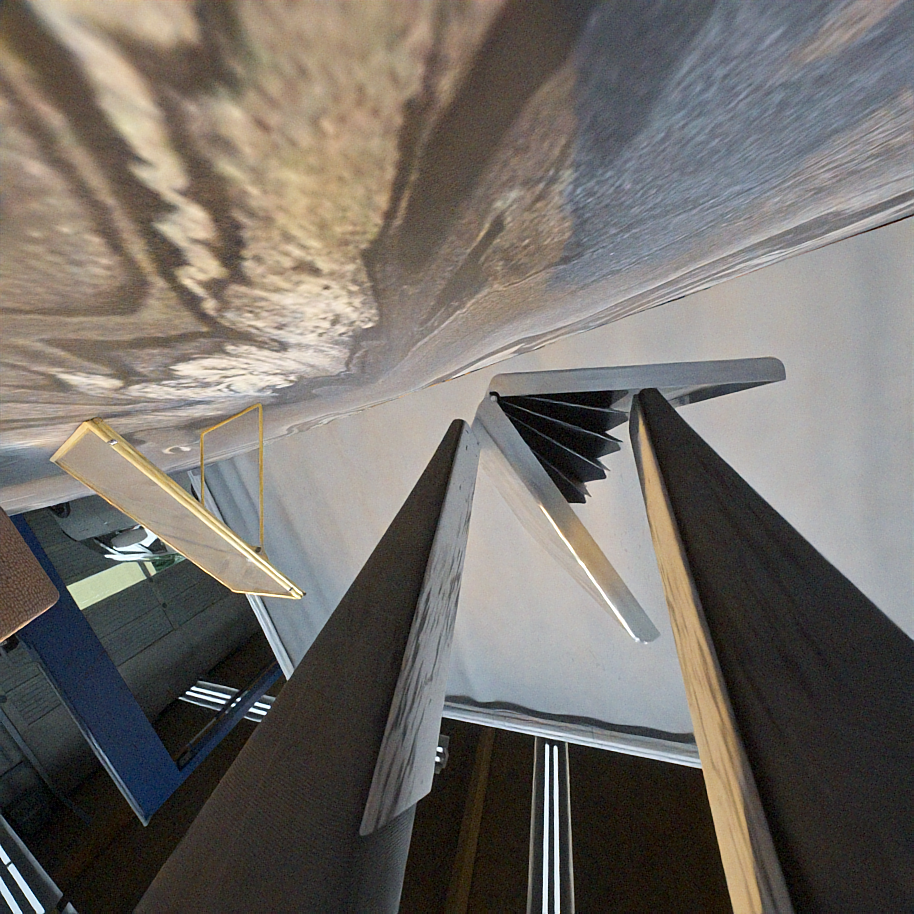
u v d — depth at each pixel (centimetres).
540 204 7.9
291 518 66.9
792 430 31.6
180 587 587.4
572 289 16.7
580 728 52.3
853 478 31.0
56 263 5.3
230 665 614.2
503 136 5.5
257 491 69.0
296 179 5.1
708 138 7.3
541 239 9.8
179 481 220.6
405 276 9.6
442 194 6.5
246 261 6.7
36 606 22.2
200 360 11.2
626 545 41.3
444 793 302.8
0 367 7.9
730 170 9.1
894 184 15.3
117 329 7.8
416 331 15.7
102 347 8.4
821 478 31.9
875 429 29.7
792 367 30.1
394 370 24.5
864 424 29.7
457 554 6.8
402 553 6.0
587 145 6.3
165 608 559.0
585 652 48.9
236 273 7.0
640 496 39.6
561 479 6.4
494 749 327.8
